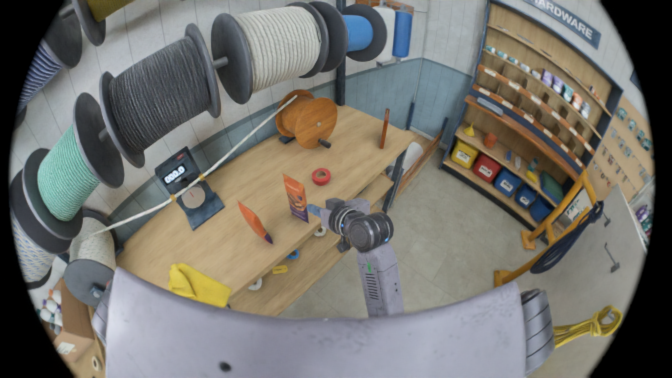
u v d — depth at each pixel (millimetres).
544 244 1292
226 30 363
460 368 51
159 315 66
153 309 67
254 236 646
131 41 279
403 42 1143
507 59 1131
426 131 2407
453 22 1318
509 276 1070
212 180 823
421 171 2085
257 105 873
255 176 836
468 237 1519
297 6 473
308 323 78
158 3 266
